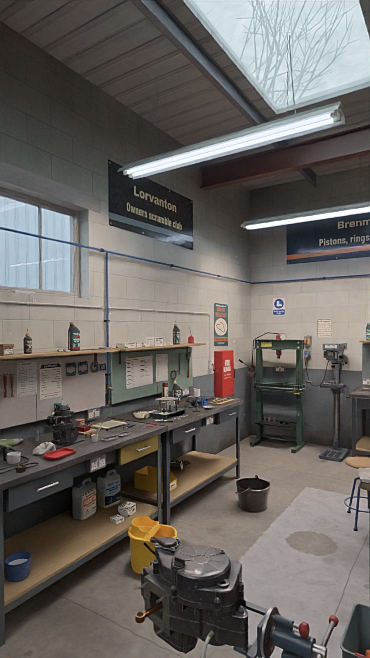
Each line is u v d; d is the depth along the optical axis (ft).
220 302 18.924
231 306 19.865
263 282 21.198
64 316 11.319
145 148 14.303
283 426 18.928
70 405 11.350
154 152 14.734
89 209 12.093
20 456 8.747
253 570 9.604
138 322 13.985
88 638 7.526
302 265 20.242
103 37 10.295
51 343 10.952
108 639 7.498
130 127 13.637
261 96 12.964
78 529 10.157
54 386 10.889
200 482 13.222
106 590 8.910
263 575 9.407
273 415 21.167
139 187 13.996
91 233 12.165
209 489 14.483
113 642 7.425
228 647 7.287
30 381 10.260
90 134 12.131
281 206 20.773
